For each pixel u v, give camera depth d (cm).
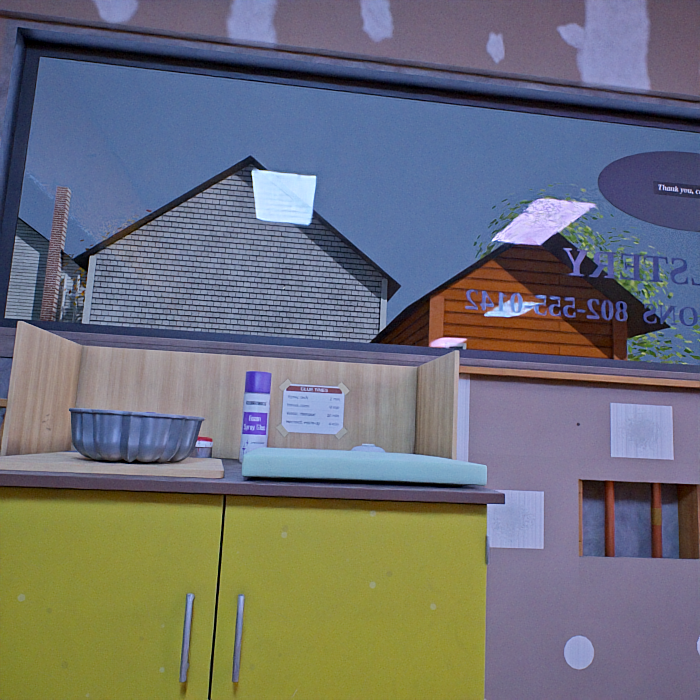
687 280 203.2
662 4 204.3
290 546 101.6
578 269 198.8
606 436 172.8
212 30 182.8
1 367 164.9
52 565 96.6
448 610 103.4
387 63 191.8
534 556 165.5
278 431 168.6
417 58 190.1
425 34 191.6
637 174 206.1
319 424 170.1
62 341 150.0
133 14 180.4
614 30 200.5
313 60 188.8
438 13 193.2
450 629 103.0
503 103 203.1
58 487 95.6
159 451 110.5
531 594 163.9
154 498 99.9
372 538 103.4
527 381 172.2
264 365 170.6
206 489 98.3
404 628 102.0
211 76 192.3
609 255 200.9
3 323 173.4
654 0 204.1
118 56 188.6
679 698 165.1
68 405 157.2
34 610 95.4
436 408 150.7
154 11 181.4
